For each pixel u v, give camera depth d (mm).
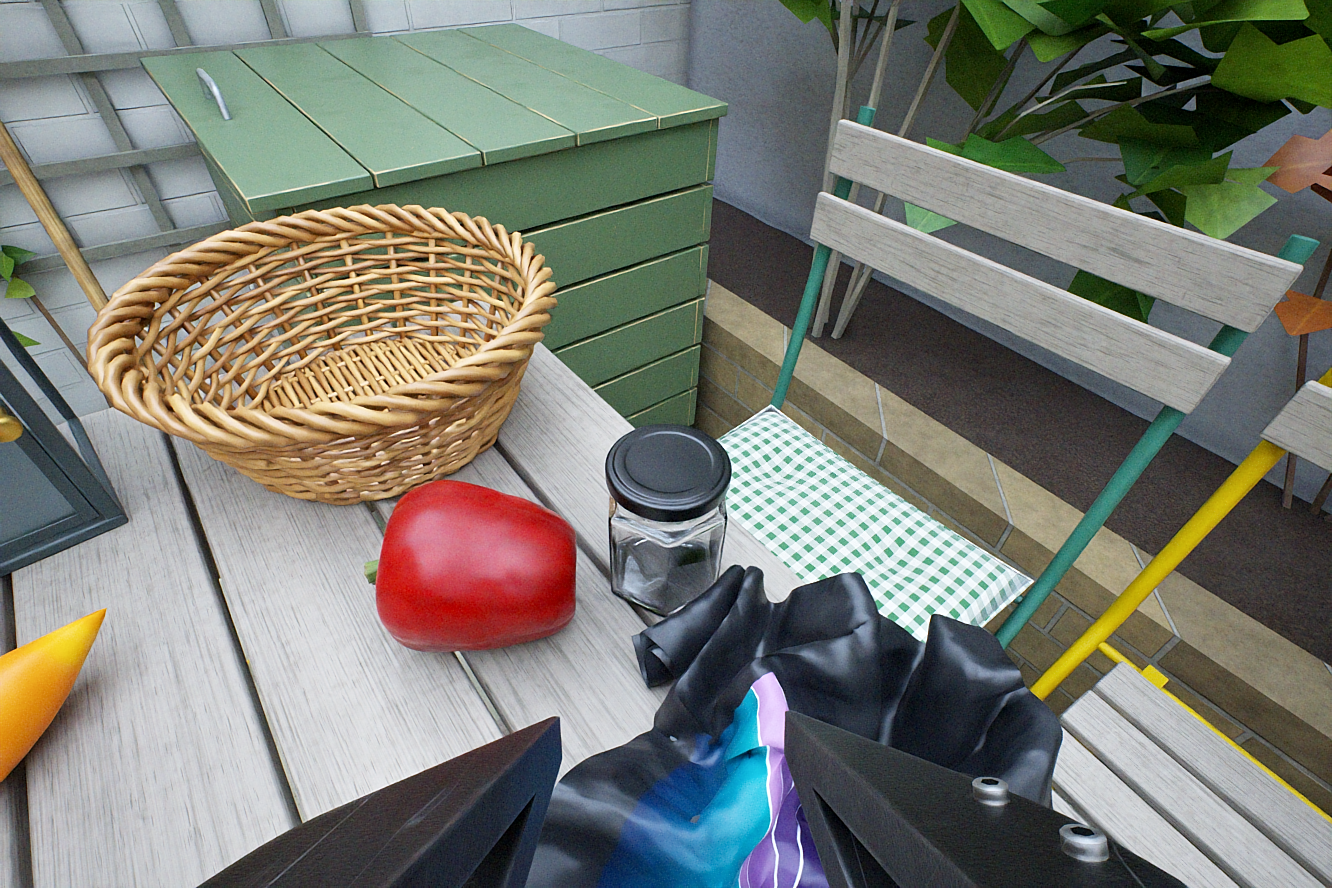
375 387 473
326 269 487
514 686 319
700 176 1049
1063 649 937
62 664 286
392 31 1281
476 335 502
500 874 104
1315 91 673
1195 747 593
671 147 983
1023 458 1077
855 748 108
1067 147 1102
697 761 277
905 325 1367
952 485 979
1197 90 787
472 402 363
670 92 1015
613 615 350
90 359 341
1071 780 568
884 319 1380
